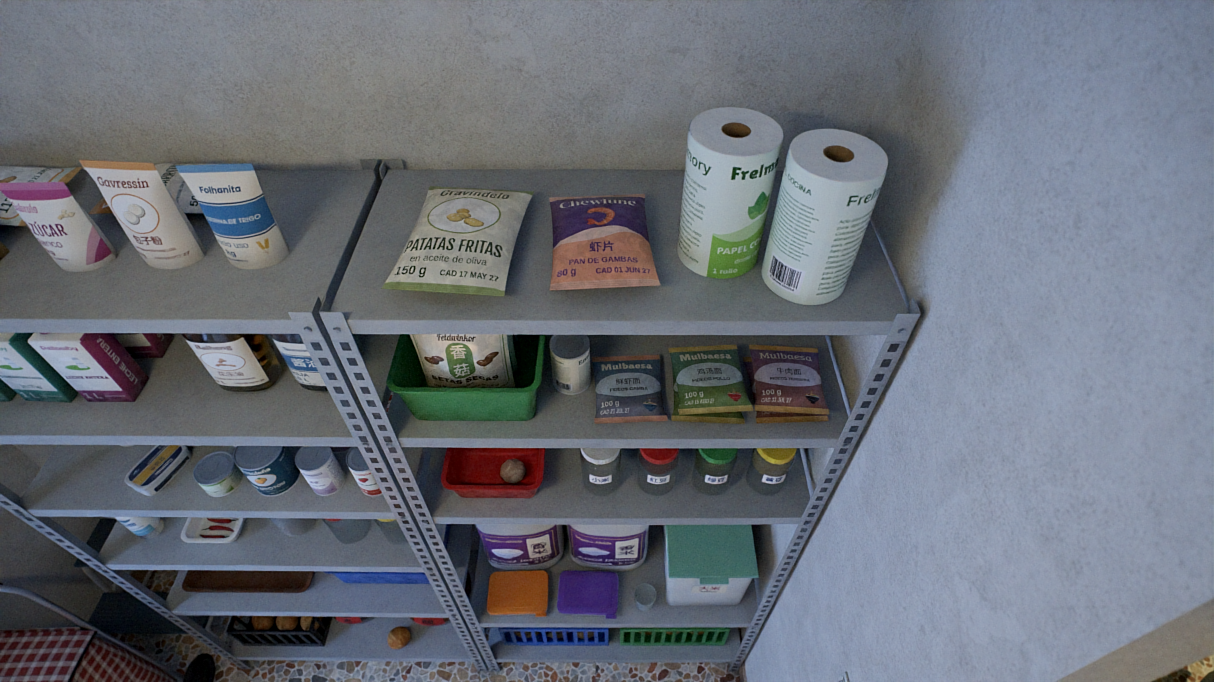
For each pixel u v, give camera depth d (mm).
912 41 1016
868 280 1035
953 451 892
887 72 1109
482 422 1231
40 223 980
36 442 1220
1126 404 590
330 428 1219
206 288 1016
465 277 974
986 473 812
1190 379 525
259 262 1039
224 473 1428
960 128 876
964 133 866
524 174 1227
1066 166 669
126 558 1654
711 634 2279
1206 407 510
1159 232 555
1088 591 636
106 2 1028
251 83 1129
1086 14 641
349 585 1949
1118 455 599
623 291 1015
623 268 993
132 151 1228
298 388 1282
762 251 1081
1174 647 596
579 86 1136
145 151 1228
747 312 986
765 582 1978
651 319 975
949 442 903
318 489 1431
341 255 1071
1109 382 610
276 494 1447
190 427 1218
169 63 1102
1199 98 518
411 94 1146
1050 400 693
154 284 1022
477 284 970
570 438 1209
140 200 963
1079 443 649
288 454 1434
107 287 1017
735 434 1216
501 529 1851
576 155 1239
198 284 1023
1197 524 518
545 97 1151
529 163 1251
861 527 1221
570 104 1161
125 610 2218
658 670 2323
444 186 1201
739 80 1128
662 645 2257
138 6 1033
